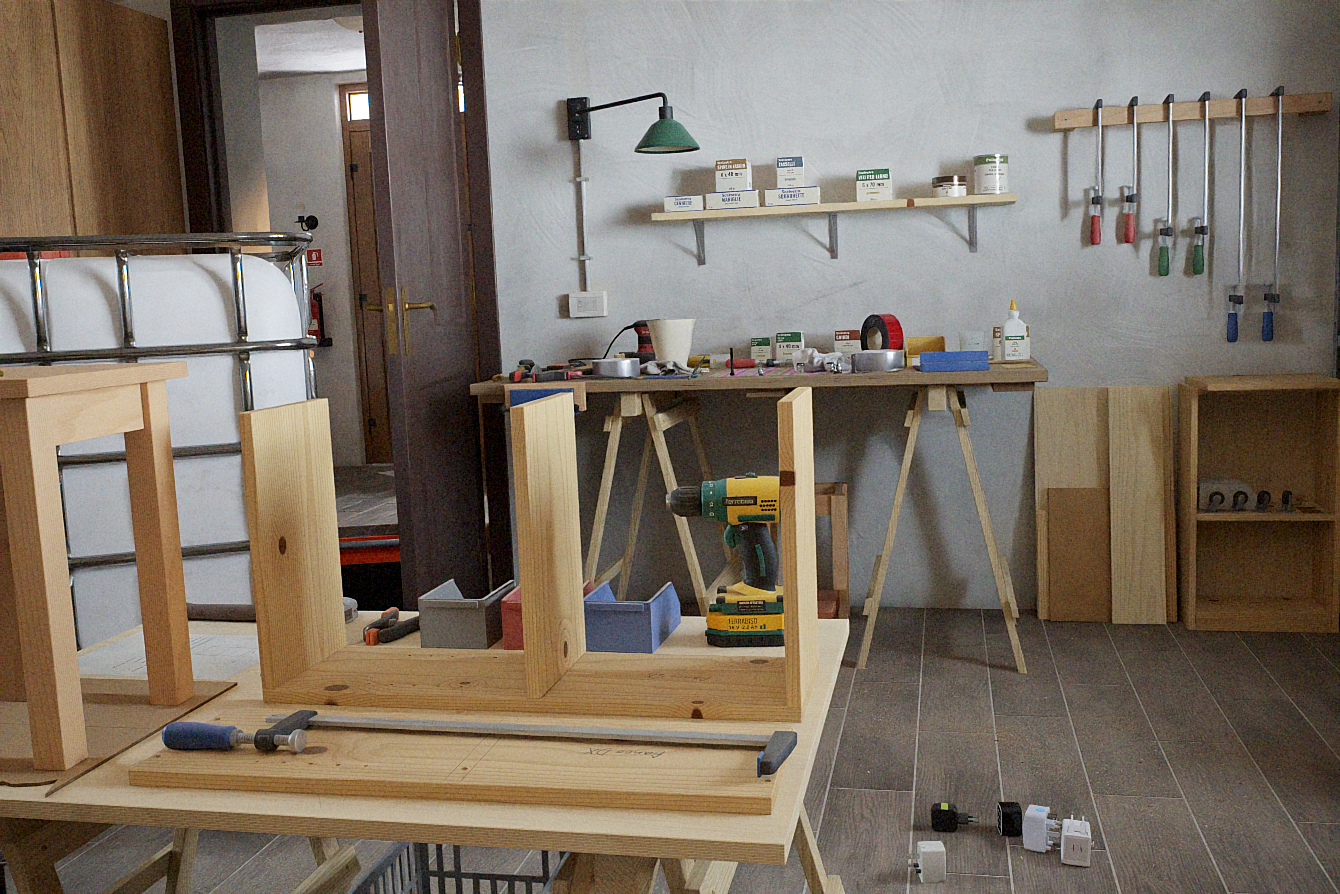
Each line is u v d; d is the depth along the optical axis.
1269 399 3.621
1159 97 3.586
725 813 1.205
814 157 3.818
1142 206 3.635
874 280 3.829
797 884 2.144
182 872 2.067
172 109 4.248
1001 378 3.075
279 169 7.813
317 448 1.713
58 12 3.705
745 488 1.742
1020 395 3.781
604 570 3.756
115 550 2.568
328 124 7.705
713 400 3.991
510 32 3.979
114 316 2.522
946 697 3.075
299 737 1.361
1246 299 3.604
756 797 1.198
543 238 4.040
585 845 1.178
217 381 2.599
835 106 3.784
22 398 1.328
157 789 1.326
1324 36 3.471
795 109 3.811
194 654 1.840
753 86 3.832
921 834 2.318
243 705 1.596
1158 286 3.656
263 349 2.594
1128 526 3.653
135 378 1.485
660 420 3.346
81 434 1.432
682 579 4.090
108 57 3.925
